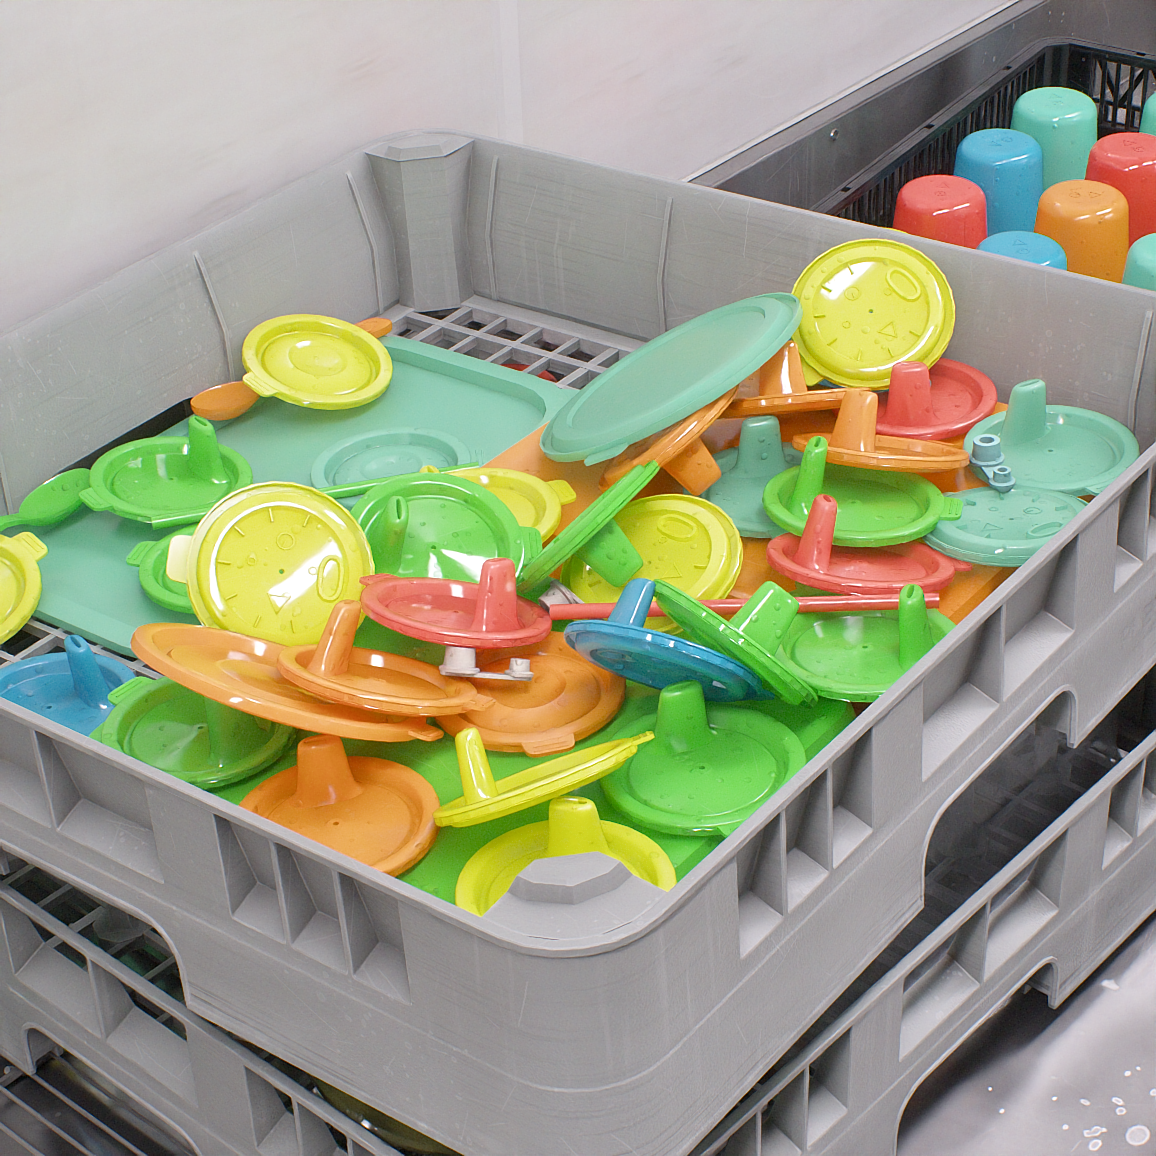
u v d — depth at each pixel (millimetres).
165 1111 959
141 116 1179
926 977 976
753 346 1040
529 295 1299
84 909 1143
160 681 955
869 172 1548
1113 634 980
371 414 1216
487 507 1022
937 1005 969
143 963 1111
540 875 757
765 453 1059
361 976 807
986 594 988
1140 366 1086
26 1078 1053
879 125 1659
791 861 835
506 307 1312
